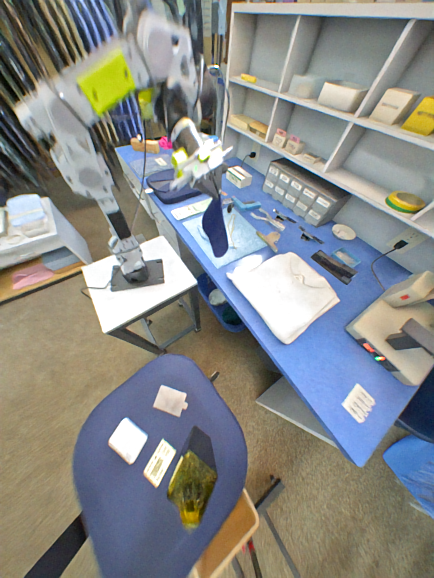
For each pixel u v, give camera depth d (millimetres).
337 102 542
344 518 869
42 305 1429
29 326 1332
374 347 461
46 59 2032
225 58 2737
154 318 1403
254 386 1168
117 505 387
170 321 1394
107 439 446
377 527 857
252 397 1134
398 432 1062
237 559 791
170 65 265
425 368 435
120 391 509
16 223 1153
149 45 237
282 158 856
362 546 824
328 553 809
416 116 446
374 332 481
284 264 639
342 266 605
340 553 811
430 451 967
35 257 1523
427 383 983
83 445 441
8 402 1073
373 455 1001
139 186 1038
